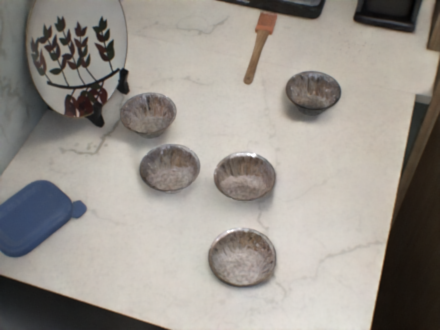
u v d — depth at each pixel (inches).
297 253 35.48
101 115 41.26
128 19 49.16
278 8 48.46
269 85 44.12
